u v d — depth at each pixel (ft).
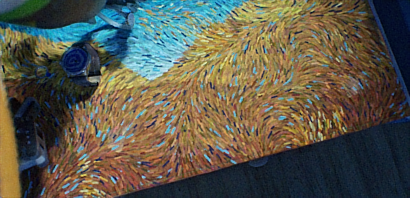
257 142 1.175
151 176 1.152
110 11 1.280
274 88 1.215
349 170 3.894
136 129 1.185
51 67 1.234
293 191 3.847
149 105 1.203
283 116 1.193
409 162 3.910
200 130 1.184
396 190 3.844
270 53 1.242
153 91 1.214
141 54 1.243
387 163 3.908
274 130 1.183
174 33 1.260
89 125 1.189
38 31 1.264
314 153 3.936
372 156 3.926
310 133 1.180
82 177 1.151
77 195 1.139
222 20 1.270
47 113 1.198
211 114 1.196
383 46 1.247
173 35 1.258
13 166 0.303
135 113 1.197
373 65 1.232
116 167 1.158
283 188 3.855
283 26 1.264
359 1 1.286
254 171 3.896
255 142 1.175
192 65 1.233
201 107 1.201
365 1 1.286
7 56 1.243
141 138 1.179
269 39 1.254
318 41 1.252
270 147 1.171
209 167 1.157
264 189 3.853
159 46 1.249
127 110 1.200
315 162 3.914
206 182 3.872
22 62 1.238
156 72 1.228
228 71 1.228
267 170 3.898
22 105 1.015
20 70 1.232
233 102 1.204
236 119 1.192
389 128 3.994
